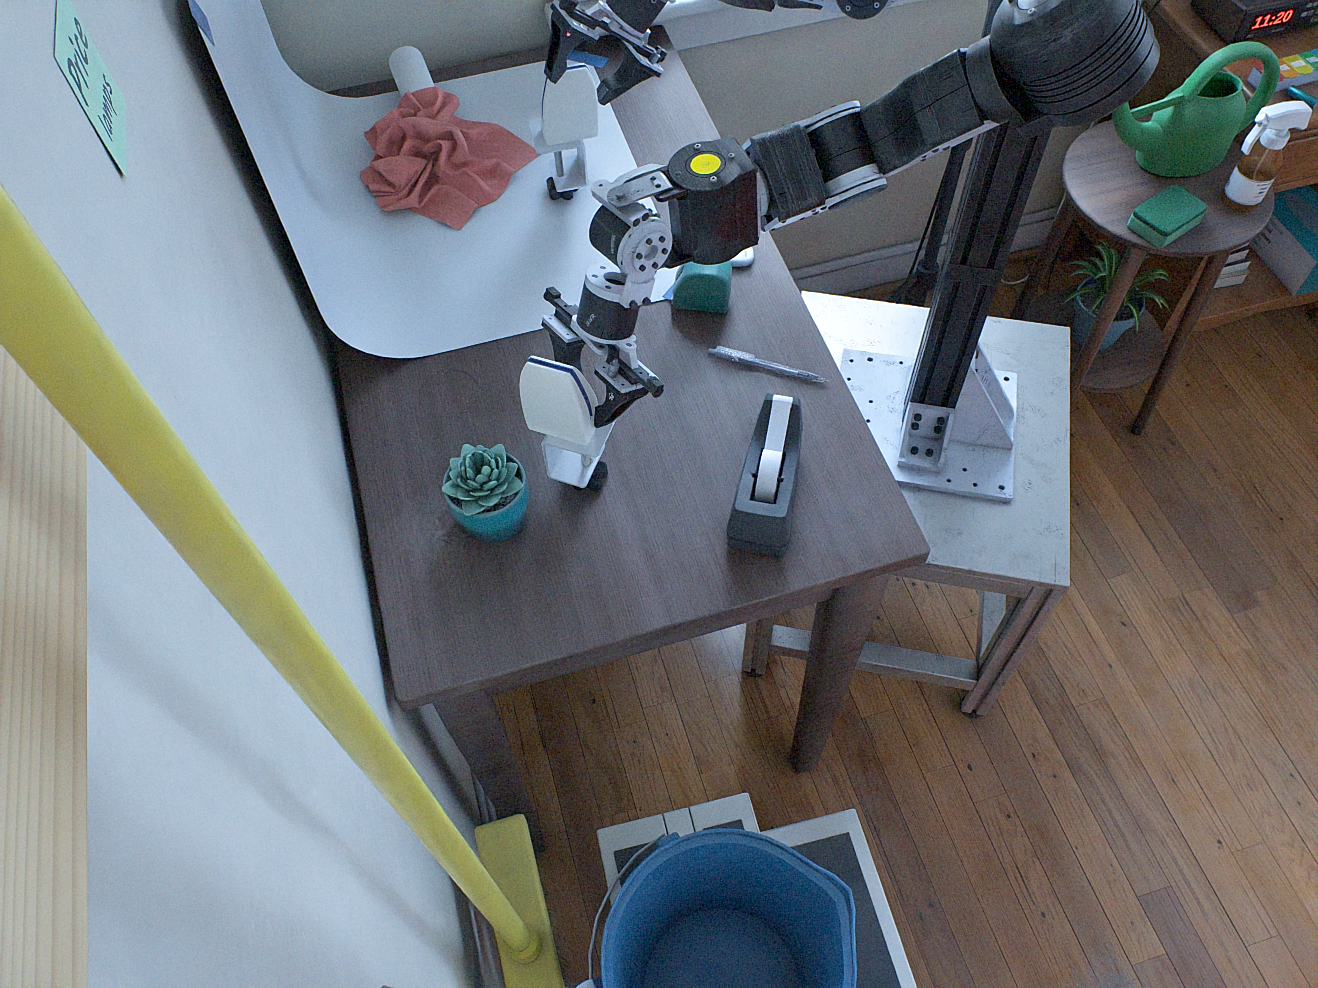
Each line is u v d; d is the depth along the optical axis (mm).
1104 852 1616
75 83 546
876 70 1803
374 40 1500
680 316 1247
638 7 1168
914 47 1787
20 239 257
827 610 1229
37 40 507
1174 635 1809
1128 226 1557
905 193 2069
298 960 534
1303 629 1809
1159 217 1525
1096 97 800
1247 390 2091
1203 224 1560
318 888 604
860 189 945
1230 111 1535
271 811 554
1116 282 1645
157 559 483
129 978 351
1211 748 1700
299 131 1340
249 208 971
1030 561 1359
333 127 1422
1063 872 1602
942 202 1694
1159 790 1665
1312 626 1811
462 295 1273
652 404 1177
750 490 1050
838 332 1579
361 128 1444
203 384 645
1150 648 1797
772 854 1026
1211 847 1616
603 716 1756
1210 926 1555
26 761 286
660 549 1075
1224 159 1636
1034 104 843
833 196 964
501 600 1048
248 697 567
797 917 1093
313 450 970
